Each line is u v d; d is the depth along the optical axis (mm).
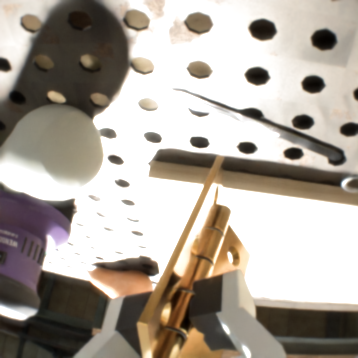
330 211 348
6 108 332
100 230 522
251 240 424
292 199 342
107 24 240
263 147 320
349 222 359
